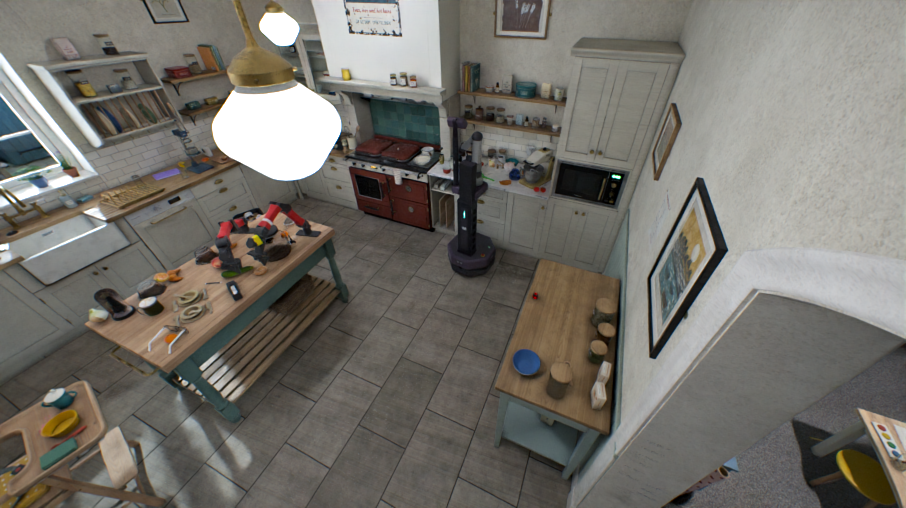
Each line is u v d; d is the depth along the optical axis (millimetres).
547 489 2091
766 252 687
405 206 4041
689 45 2144
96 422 1728
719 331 826
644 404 1190
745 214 865
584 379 1734
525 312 2090
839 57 673
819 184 628
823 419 2433
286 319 2902
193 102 3725
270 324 2860
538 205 3336
